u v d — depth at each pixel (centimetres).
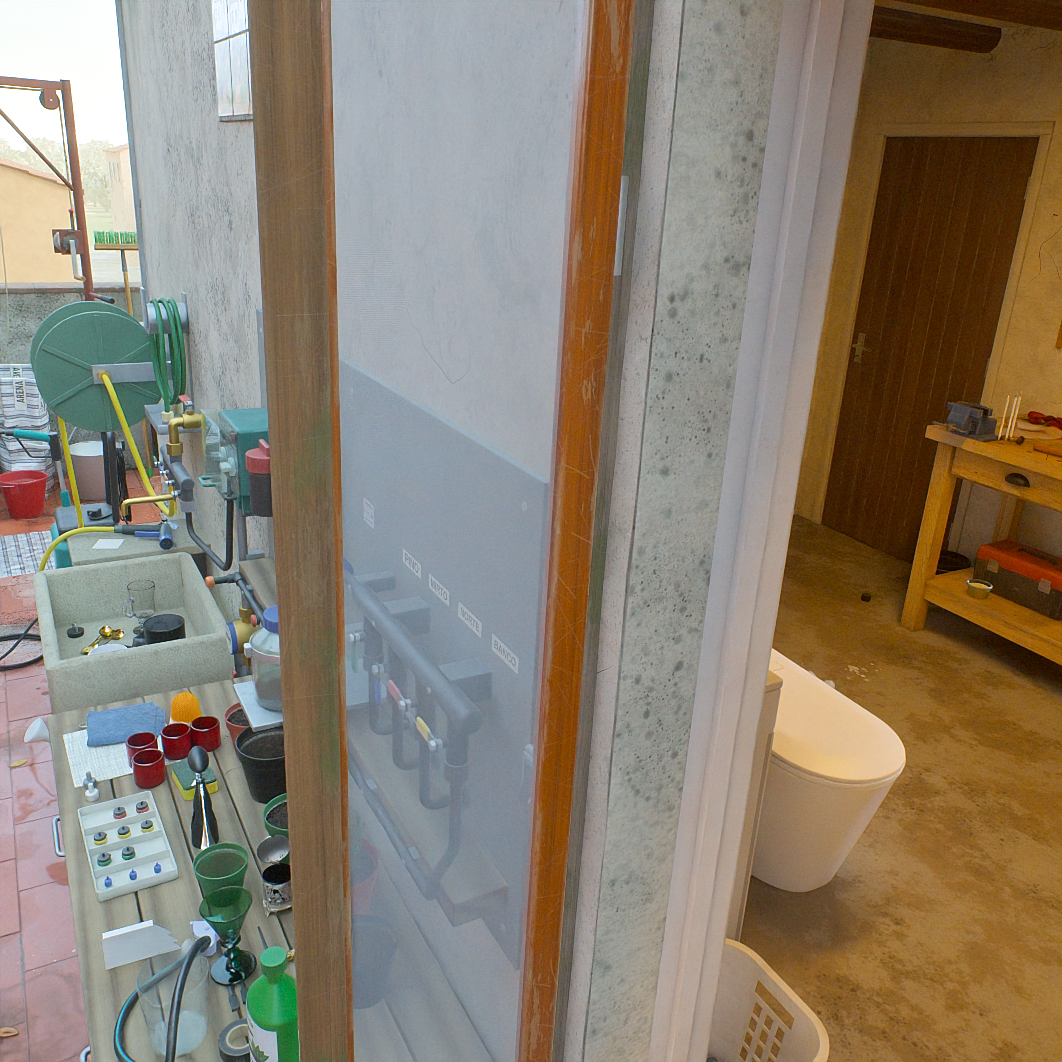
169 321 275.5
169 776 192.2
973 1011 221.8
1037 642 360.6
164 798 185.6
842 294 497.4
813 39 79.3
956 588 394.6
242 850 162.7
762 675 105.5
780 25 78.4
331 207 66.9
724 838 112.3
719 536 95.0
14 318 506.6
